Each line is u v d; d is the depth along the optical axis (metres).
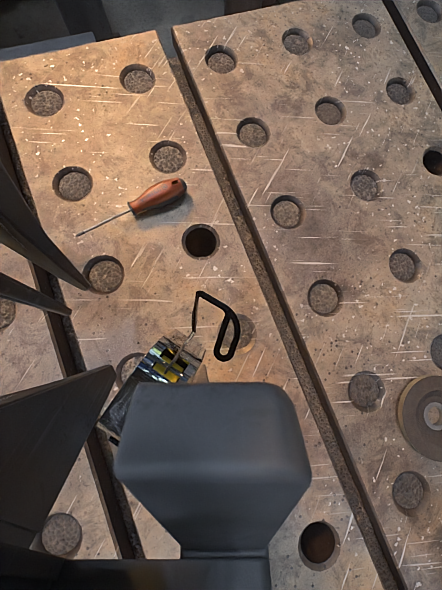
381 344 0.290
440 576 0.258
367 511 0.279
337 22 0.357
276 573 0.244
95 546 0.234
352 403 0.277
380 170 0.326
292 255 0.297
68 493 0.238
